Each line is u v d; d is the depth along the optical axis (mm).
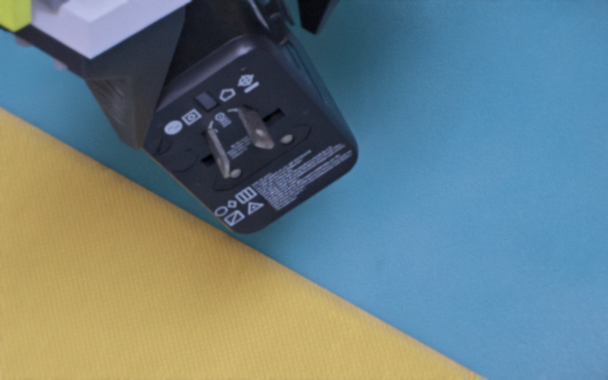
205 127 507
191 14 504
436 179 704
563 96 715
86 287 692
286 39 507
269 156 528
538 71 719
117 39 435
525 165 704
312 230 698
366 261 693
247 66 495
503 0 732
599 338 677
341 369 675
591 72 718
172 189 707
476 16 730
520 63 721
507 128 711
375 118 715
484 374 674
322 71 724
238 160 524
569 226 694
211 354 680
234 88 500
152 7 440
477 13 730
